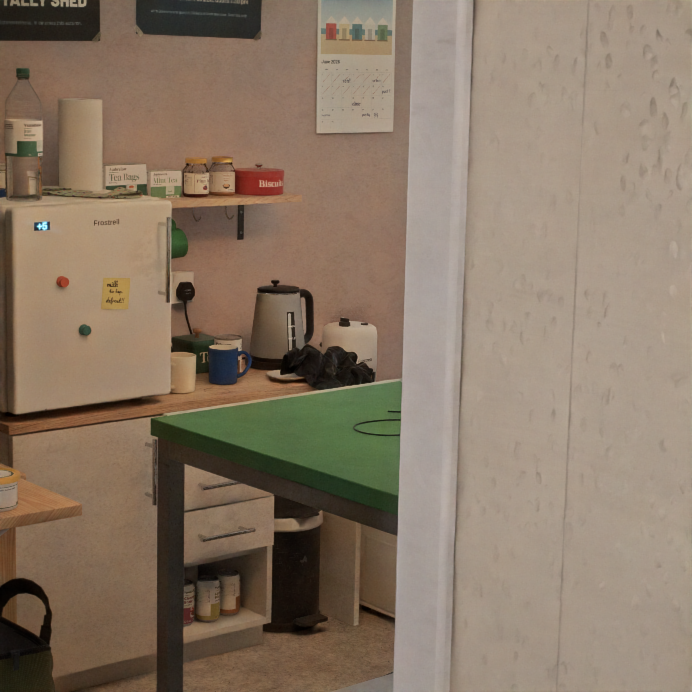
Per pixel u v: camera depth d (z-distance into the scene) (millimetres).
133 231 4182
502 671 1344
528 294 1285
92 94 4612
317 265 5191
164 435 3369
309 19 5035
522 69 1268
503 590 1335
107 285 4156
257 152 4987
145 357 4258
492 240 1309
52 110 4543
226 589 4649
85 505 4220
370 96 5215
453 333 1335
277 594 4787
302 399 3609
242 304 5033
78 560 4231
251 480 3185
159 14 4706
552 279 1264
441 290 1336
